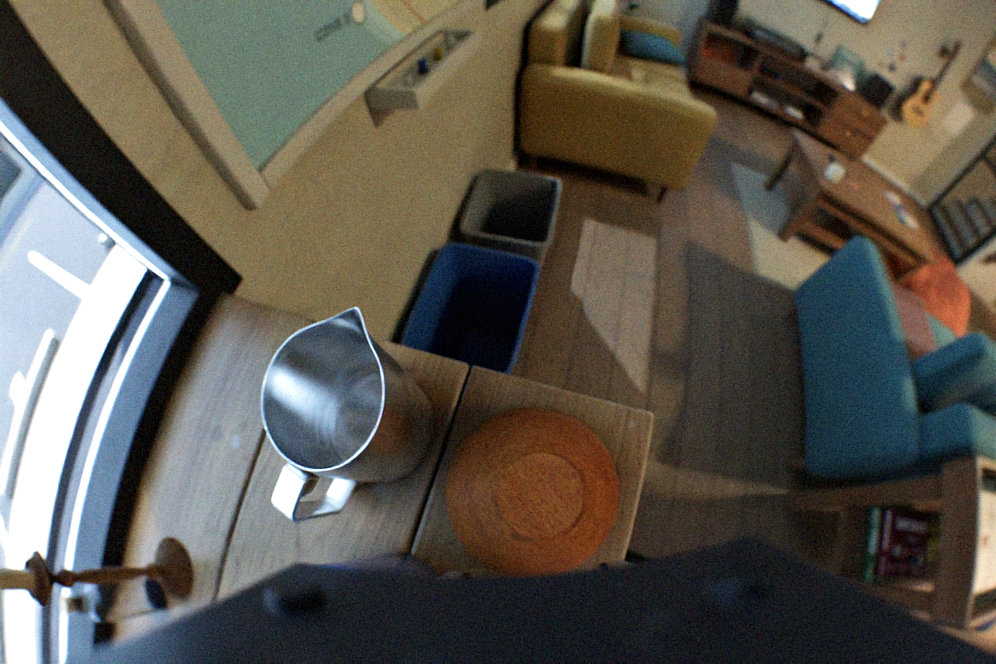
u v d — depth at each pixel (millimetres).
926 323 690
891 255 1301
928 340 661
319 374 211
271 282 387
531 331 1279
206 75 187
